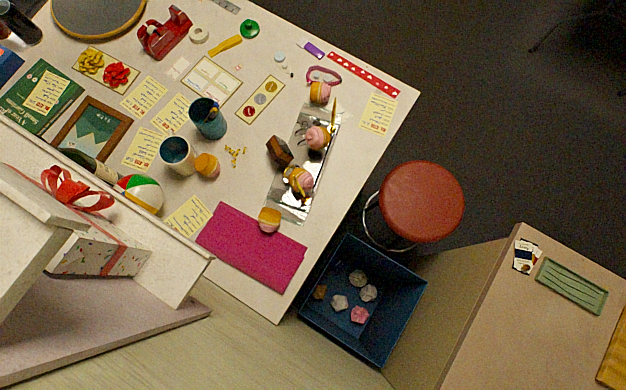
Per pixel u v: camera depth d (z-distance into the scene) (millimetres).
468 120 1937
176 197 907
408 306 1229
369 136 941
